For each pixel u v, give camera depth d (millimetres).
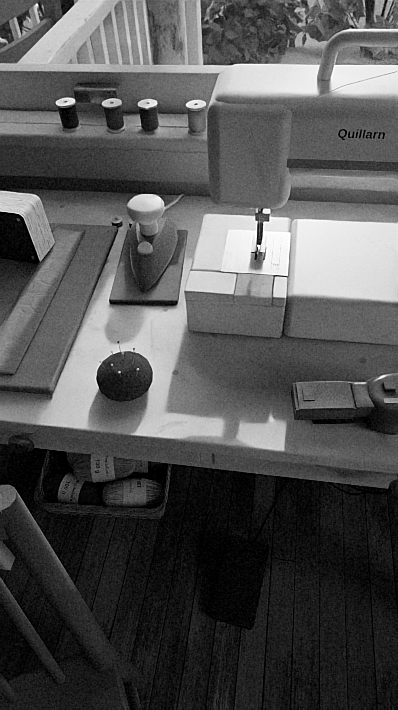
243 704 1035
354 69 511
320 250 662
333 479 669
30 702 669
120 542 1263
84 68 876
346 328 631
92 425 594
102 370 603
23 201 720
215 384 625
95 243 802
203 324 664
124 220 862
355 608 1141
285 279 630
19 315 696
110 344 677
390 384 553
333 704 1028
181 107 888
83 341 683
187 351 663
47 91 903
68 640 1126
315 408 549
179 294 735
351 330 632
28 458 1431
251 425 584
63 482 1280
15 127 888
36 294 723
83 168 934
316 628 1119
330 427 578
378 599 1151
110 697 668
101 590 1191
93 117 900
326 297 606
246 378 629
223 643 1108
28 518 452
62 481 1282
